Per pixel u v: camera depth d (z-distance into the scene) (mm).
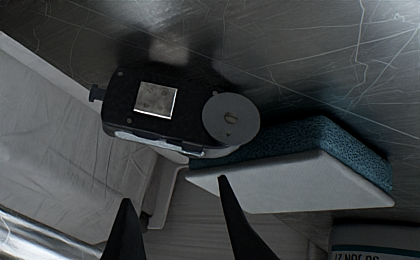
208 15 185
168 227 711
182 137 217
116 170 655
